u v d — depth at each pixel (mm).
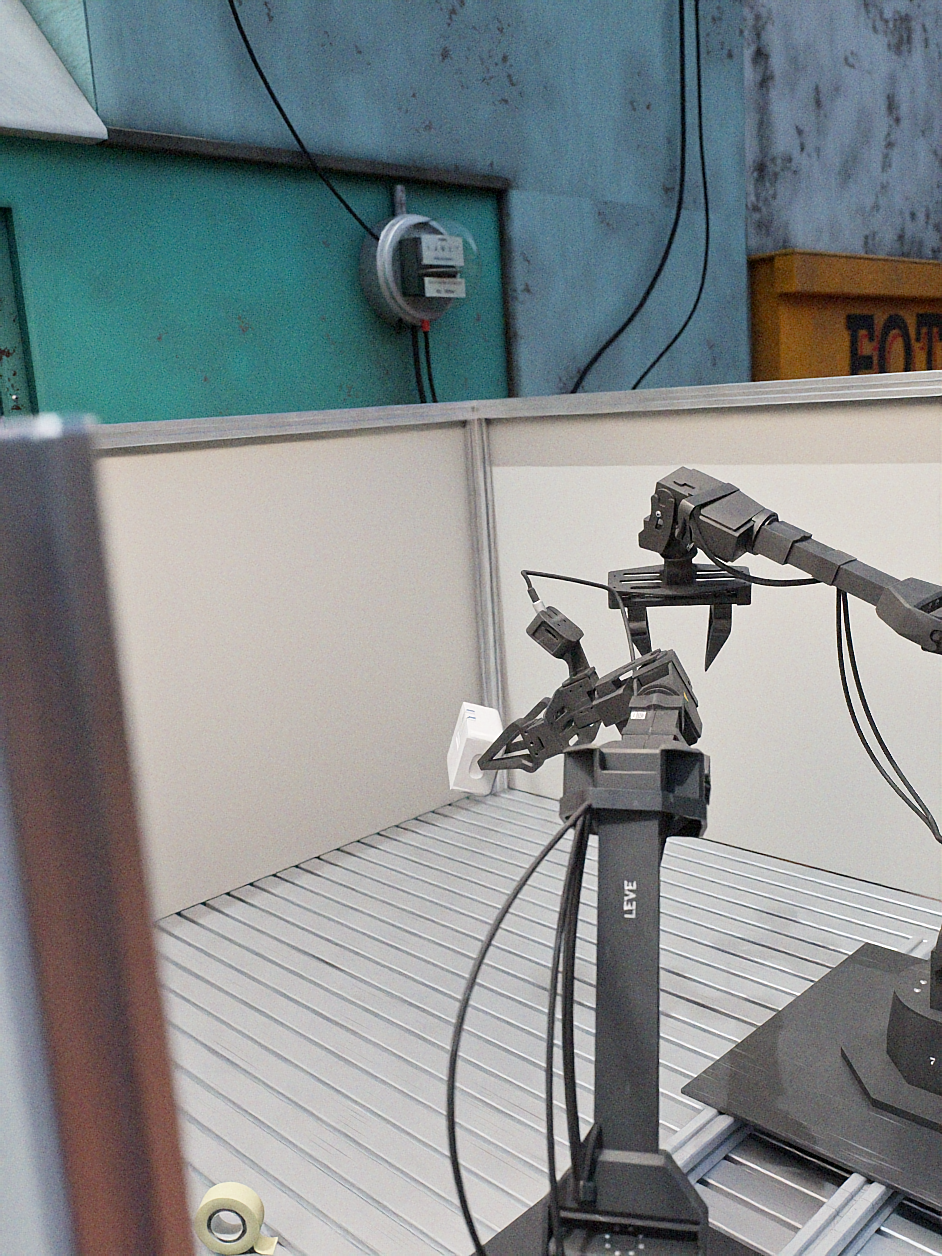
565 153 2431
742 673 1678
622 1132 718
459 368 2302
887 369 3528
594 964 1421
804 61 3200
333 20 1988
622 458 1762
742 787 1715
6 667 224
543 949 1459
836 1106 1048
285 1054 1258
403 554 1880
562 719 1129
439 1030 1286
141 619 1555
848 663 1555
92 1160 248
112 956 249
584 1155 709
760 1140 1072
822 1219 916
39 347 1699
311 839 1800
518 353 2386
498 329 2370
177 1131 262
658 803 758
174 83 1790
